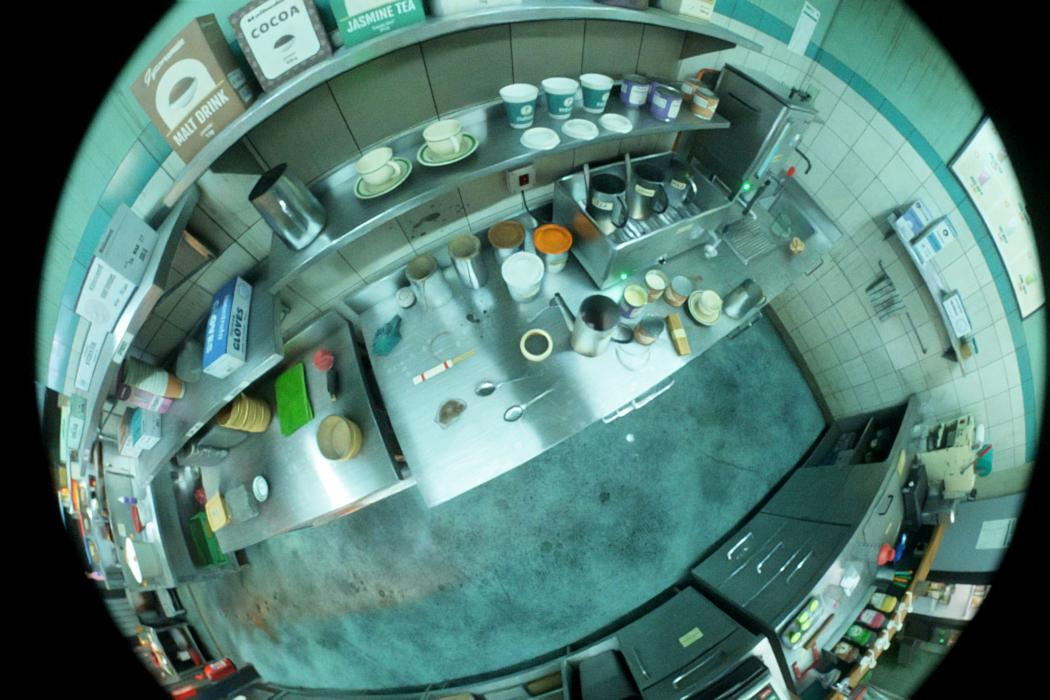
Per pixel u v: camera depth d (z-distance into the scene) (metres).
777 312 1.785
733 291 0.860
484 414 0.819
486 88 0.503
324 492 0.724
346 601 1.230
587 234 0.810
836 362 1.386
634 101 0.586
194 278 0.392
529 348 0.884
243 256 0.478
